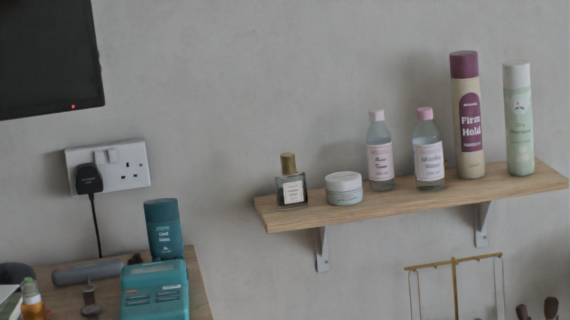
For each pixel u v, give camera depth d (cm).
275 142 214.2
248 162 214.5
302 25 209.1
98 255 214.8
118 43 204.9
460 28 213.8
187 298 182.6
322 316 225.1
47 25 189.7
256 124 212.8
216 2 205.6
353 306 225.5
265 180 215.9
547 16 215.8
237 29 207.5
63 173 209.6
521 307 225.5
